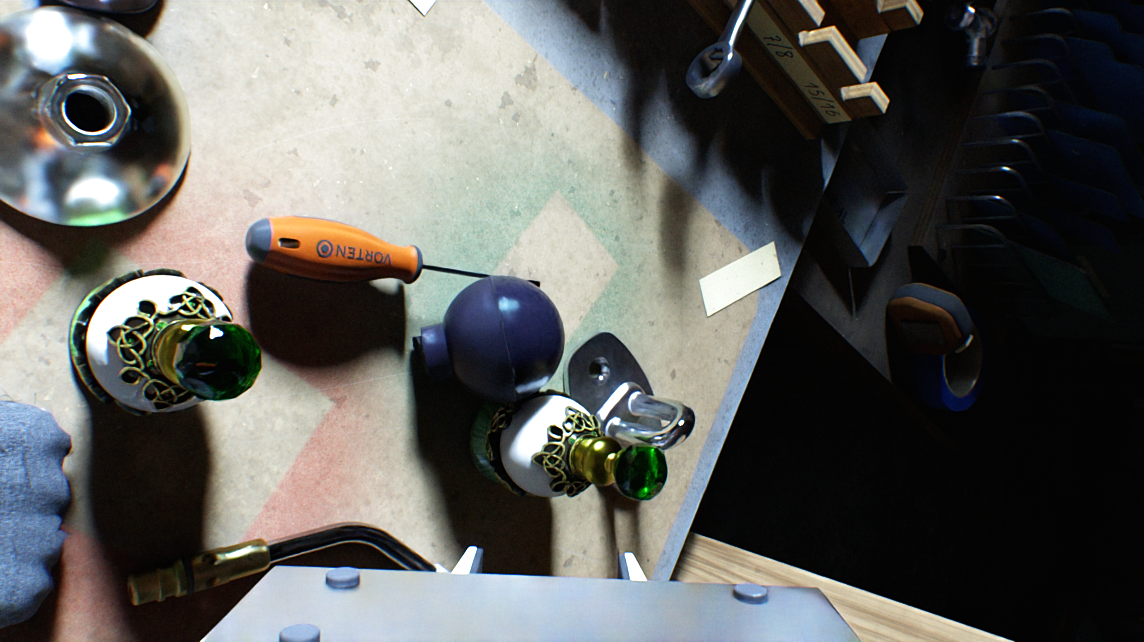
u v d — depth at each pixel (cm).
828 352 97.0
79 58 31.4
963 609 264.1
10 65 30.4
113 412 34.1
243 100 36.6
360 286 40.3
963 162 92.4
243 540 37.5
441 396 43.2
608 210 49.3
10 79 30.3
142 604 35.1
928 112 90.5
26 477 30.3
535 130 45.9
